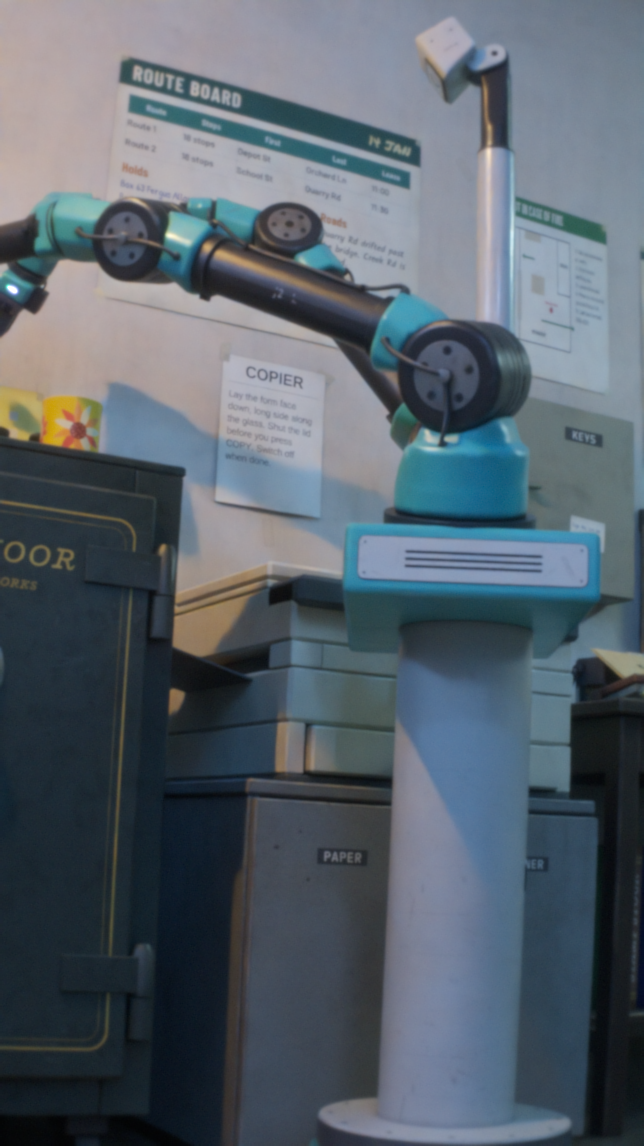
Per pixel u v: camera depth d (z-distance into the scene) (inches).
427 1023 67.36
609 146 130.38
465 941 67.78
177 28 110.51
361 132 117.19
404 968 68.67
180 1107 82.26
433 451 65.62
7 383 100.21
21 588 72.32
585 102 129.84
